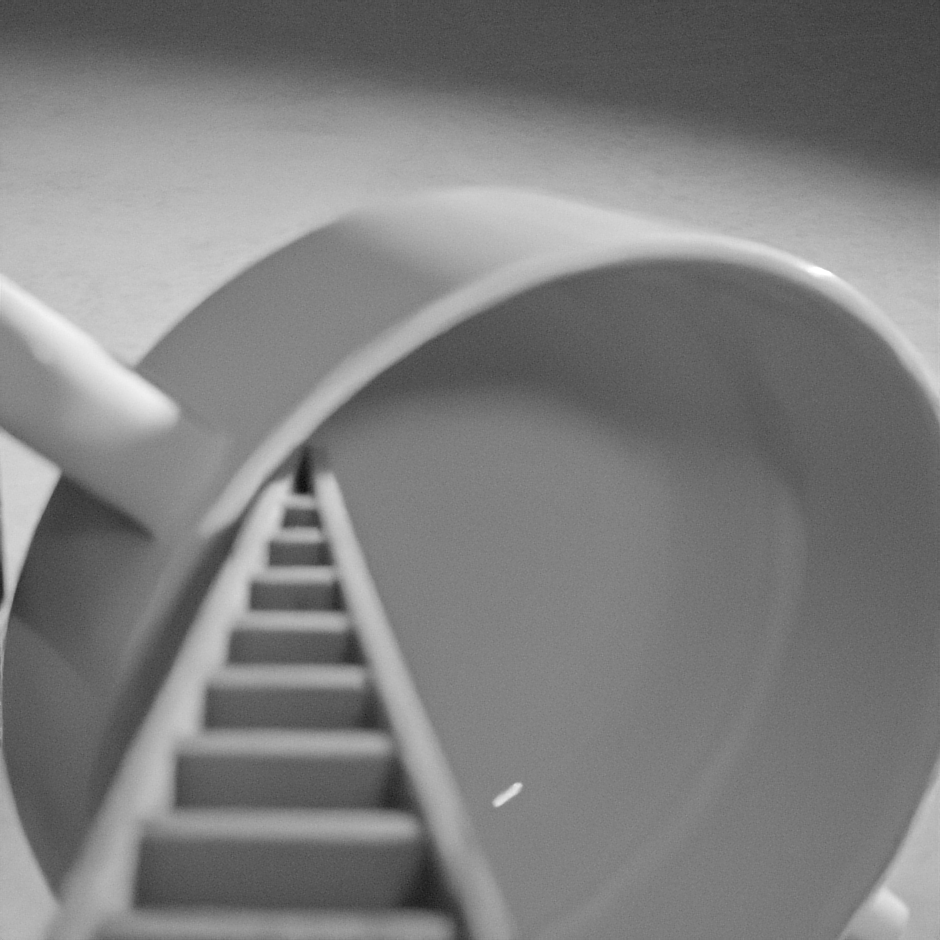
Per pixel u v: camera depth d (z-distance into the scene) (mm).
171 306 461
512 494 220
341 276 159
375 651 109
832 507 210
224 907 85
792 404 205
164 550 144
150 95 602
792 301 171
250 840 84
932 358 451
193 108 591
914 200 543
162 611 143
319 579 125
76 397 138
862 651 211
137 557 147
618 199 534
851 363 183
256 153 557
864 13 720
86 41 652
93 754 144
